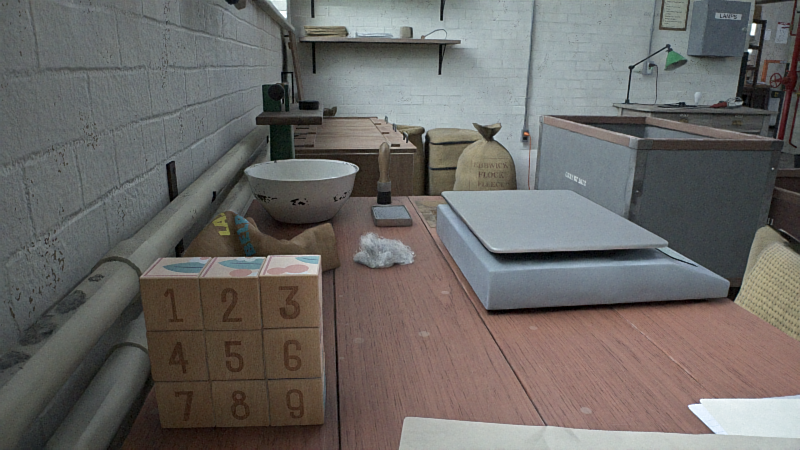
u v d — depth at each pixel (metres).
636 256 0.670
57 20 0.516
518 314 0.647
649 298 0.659
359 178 2.199
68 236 0.537
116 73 0.669
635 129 3.039
